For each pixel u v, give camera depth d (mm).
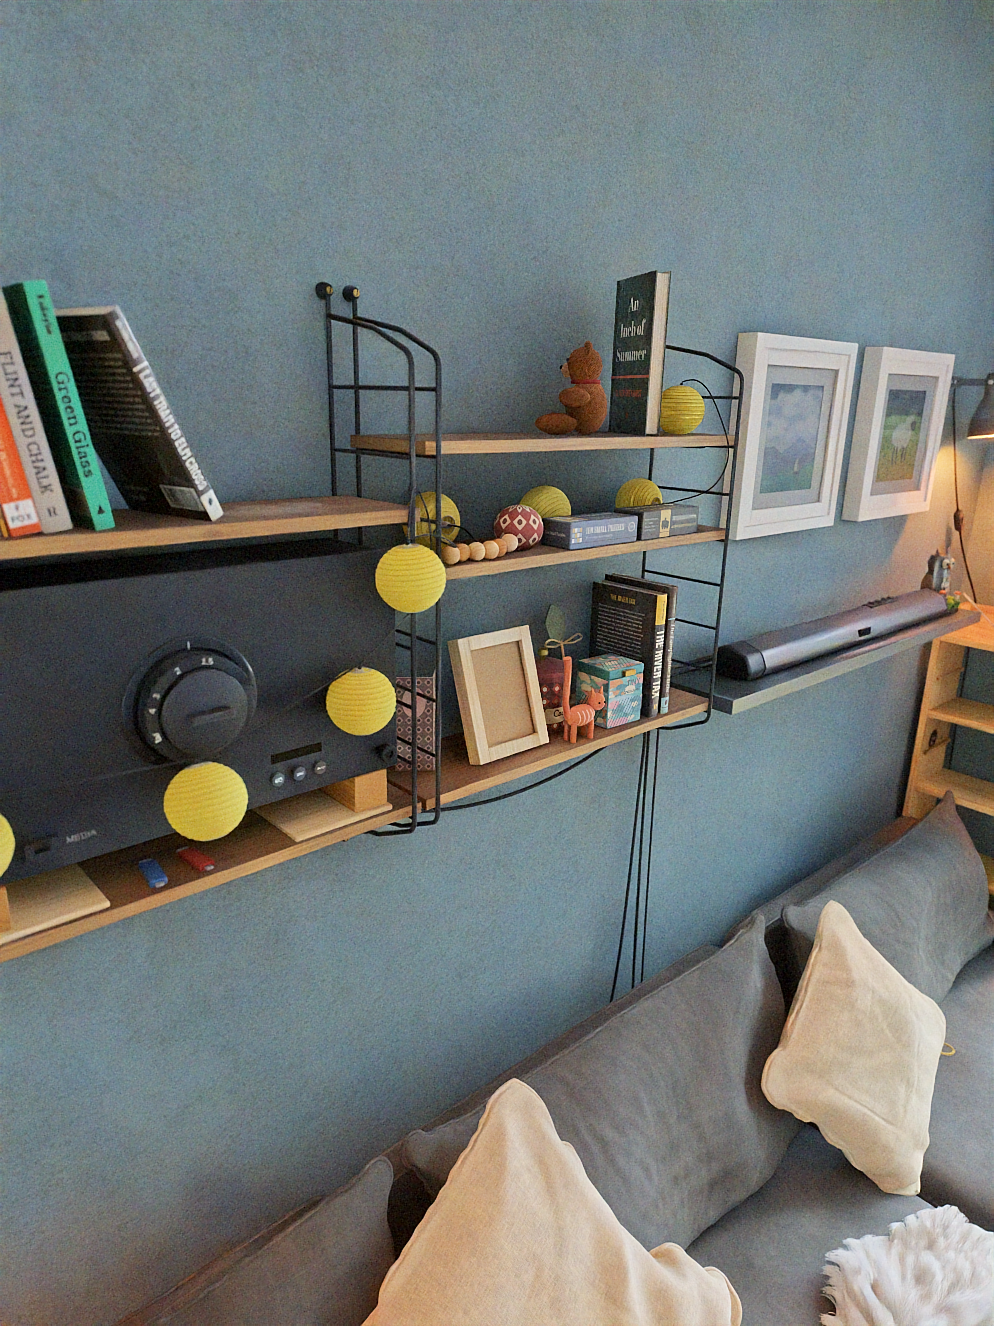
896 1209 1581
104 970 1030
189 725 827
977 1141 1718
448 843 1366
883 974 1662
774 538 1794
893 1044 1634
